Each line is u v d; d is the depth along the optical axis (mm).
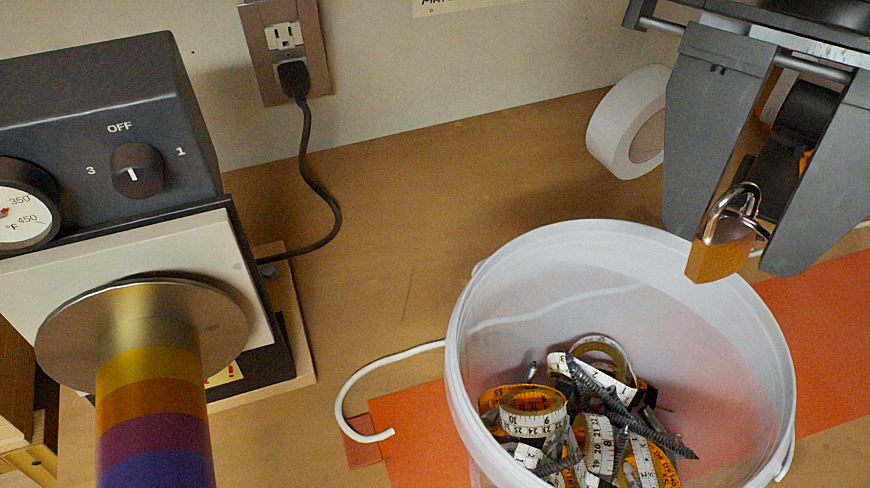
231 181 745
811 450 542
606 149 686
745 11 252
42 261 369
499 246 682
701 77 266
